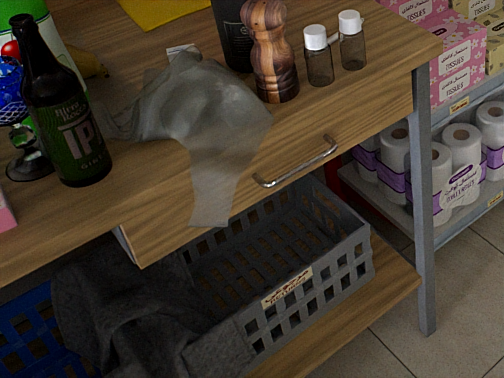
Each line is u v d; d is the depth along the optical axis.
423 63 1.036
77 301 1.193
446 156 1.544
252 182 0.907
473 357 1.501
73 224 0.725
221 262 1.442
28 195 0.762
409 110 1.092
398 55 1.006
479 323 1.573
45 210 0.742
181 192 0.827
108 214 0.744
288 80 0.895
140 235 0.811
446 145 1.585
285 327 1.260
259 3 0.833
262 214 1.505
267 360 1.255
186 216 0.850
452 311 1.600
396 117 1.075
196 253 1.408
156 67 0.978
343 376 1.463
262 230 1.514
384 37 1.049
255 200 0.926
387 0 1.314
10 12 0.750
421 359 1.497
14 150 0.826
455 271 1.698
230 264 1.441
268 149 0.902
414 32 1.061
